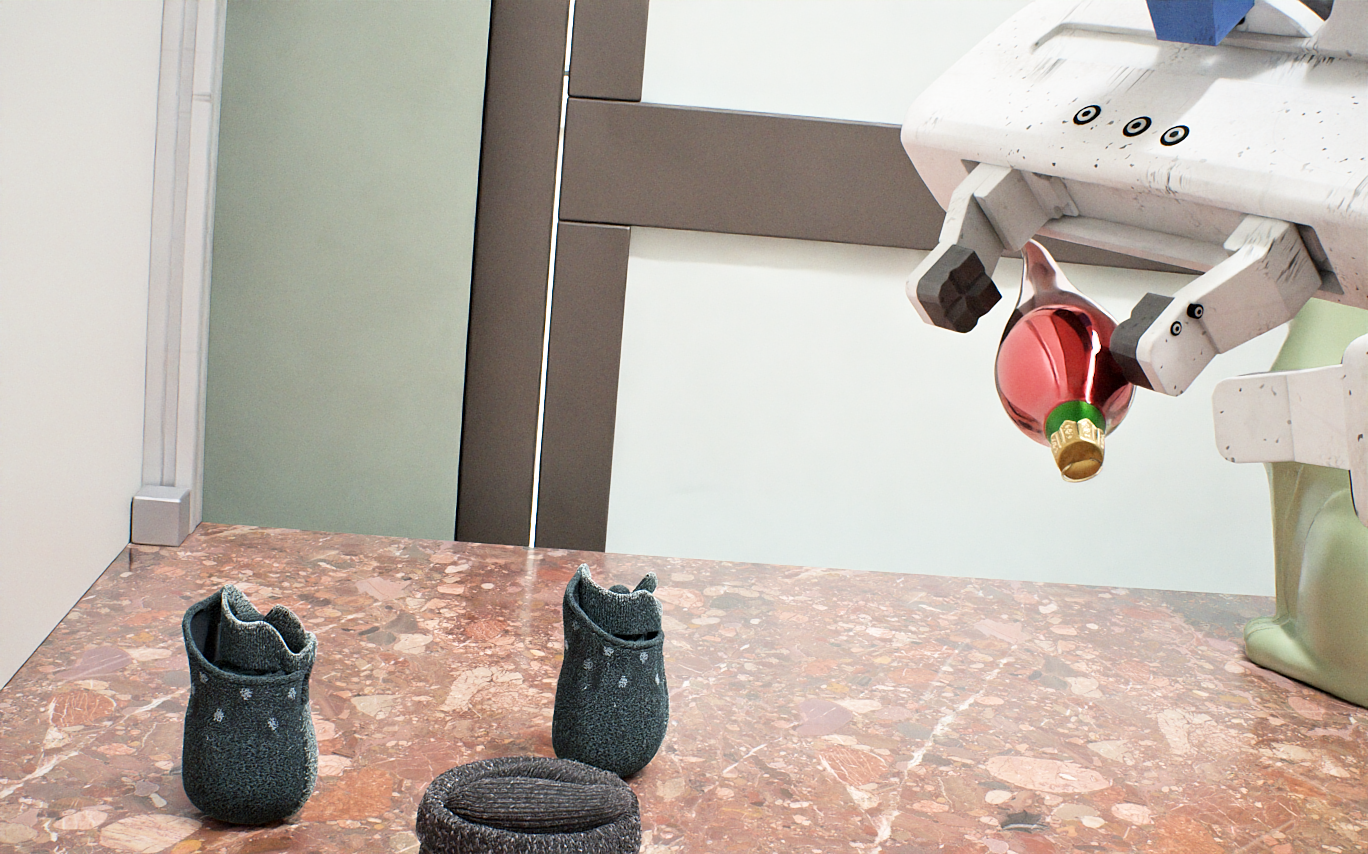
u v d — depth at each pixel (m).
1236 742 1.228
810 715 1.221
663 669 1.099
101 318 1.322
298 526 1.642
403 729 1.135
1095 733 1.227
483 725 1.154
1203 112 0.513
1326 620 1.332
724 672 1.290
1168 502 1.722
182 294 1.467
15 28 1.054
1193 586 1.738
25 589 1.172
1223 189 0.487
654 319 1.676
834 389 1.693
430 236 1.599
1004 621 1.460
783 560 1.720
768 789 1.093
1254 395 0.409
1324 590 1.334
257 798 0.964
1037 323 0.497
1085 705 1.280
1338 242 0.463
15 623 1.153
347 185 1.589
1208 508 1.725
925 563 1.725
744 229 1.644
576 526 1.688
